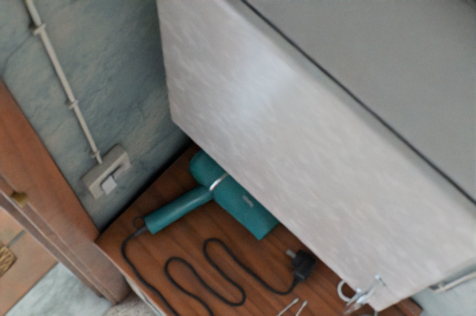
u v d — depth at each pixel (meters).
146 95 1.255
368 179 0.758
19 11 0.781
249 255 1.597
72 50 0.935
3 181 1.042
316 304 1.571
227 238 1.606
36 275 2.398
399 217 0.771
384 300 1.044
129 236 1.591
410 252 0.823
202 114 1.036
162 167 1.659
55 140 1.093
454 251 0.729
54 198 1.226
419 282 0.875
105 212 1.563
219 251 1.598
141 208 1.621
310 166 0.860
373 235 0.874
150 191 1.631
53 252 1.648
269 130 0.874
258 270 1.589
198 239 1.605
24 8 0.784
